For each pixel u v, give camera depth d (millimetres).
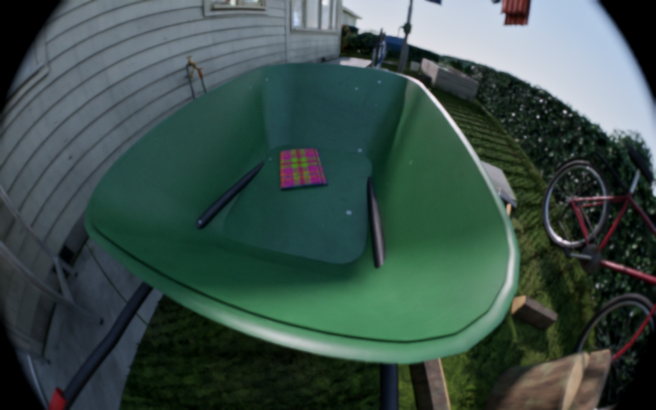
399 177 431
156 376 373
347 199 498
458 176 252
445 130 318
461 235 211
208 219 396
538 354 416
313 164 570
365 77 627
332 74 639
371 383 475
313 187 520
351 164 592
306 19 2469
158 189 296
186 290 108
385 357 90
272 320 106
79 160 527
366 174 565
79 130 454
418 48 6106
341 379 485
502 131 2104
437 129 346
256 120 585
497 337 526
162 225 279
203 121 395
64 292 265
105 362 305
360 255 400
